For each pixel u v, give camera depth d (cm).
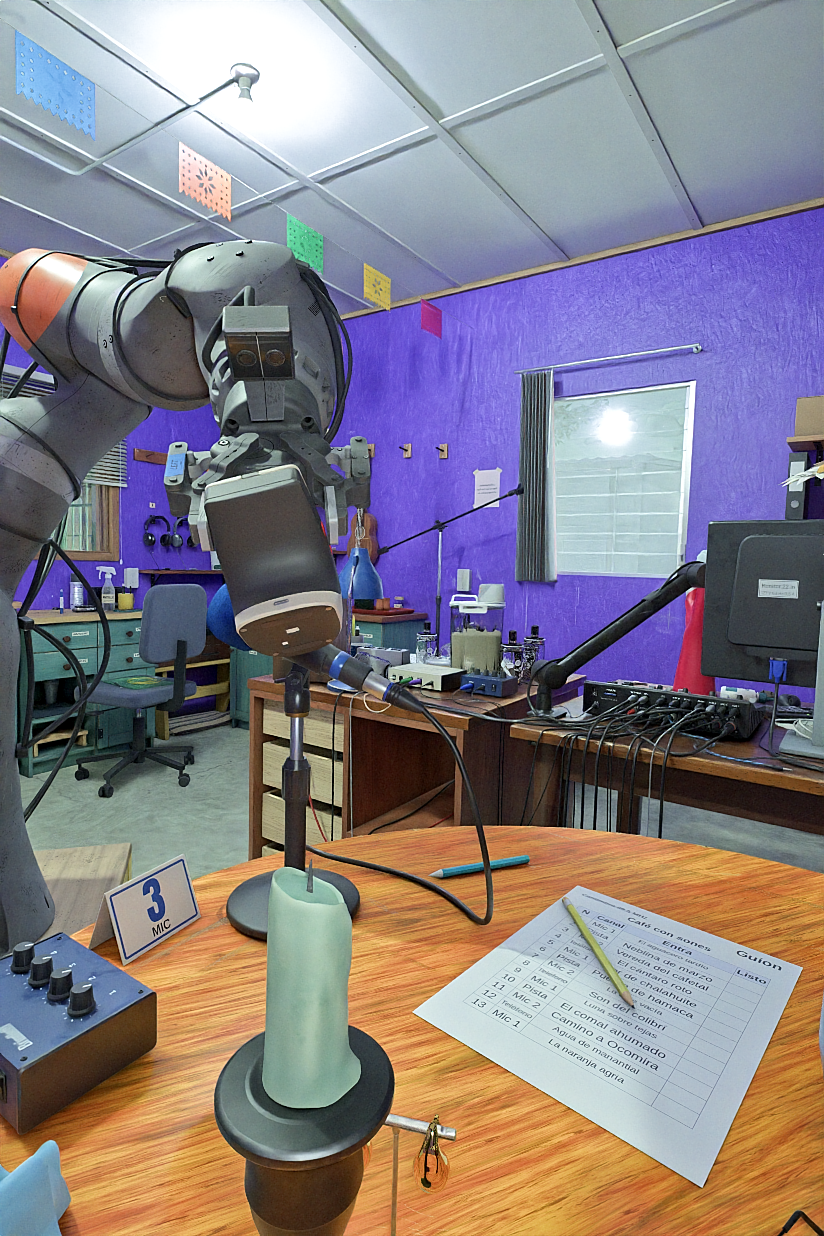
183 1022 49.9
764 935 63.9
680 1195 37.2
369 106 221.0
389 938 61.7
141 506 408.0
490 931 63.3
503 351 352.5
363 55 197.3
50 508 80.0
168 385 69.3
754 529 138.2
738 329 288.9
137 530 406.9
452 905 67.9
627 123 226.0
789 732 140.0
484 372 359.4
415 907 67.4
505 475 355.1
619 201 274.4
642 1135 41.0
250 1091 21.2
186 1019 50.2
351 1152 19.7
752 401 287.1
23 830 81.6
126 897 58.6
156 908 60.7
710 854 81.7
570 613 338.0
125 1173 37.6
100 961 49.7
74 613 344.4
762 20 182.1
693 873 76.5
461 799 152.1
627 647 322.4
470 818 156.2
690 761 123.1
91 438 82.7
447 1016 51.2
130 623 358.7
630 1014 52.0
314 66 203.7
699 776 127.3
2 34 194.4
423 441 383.6
